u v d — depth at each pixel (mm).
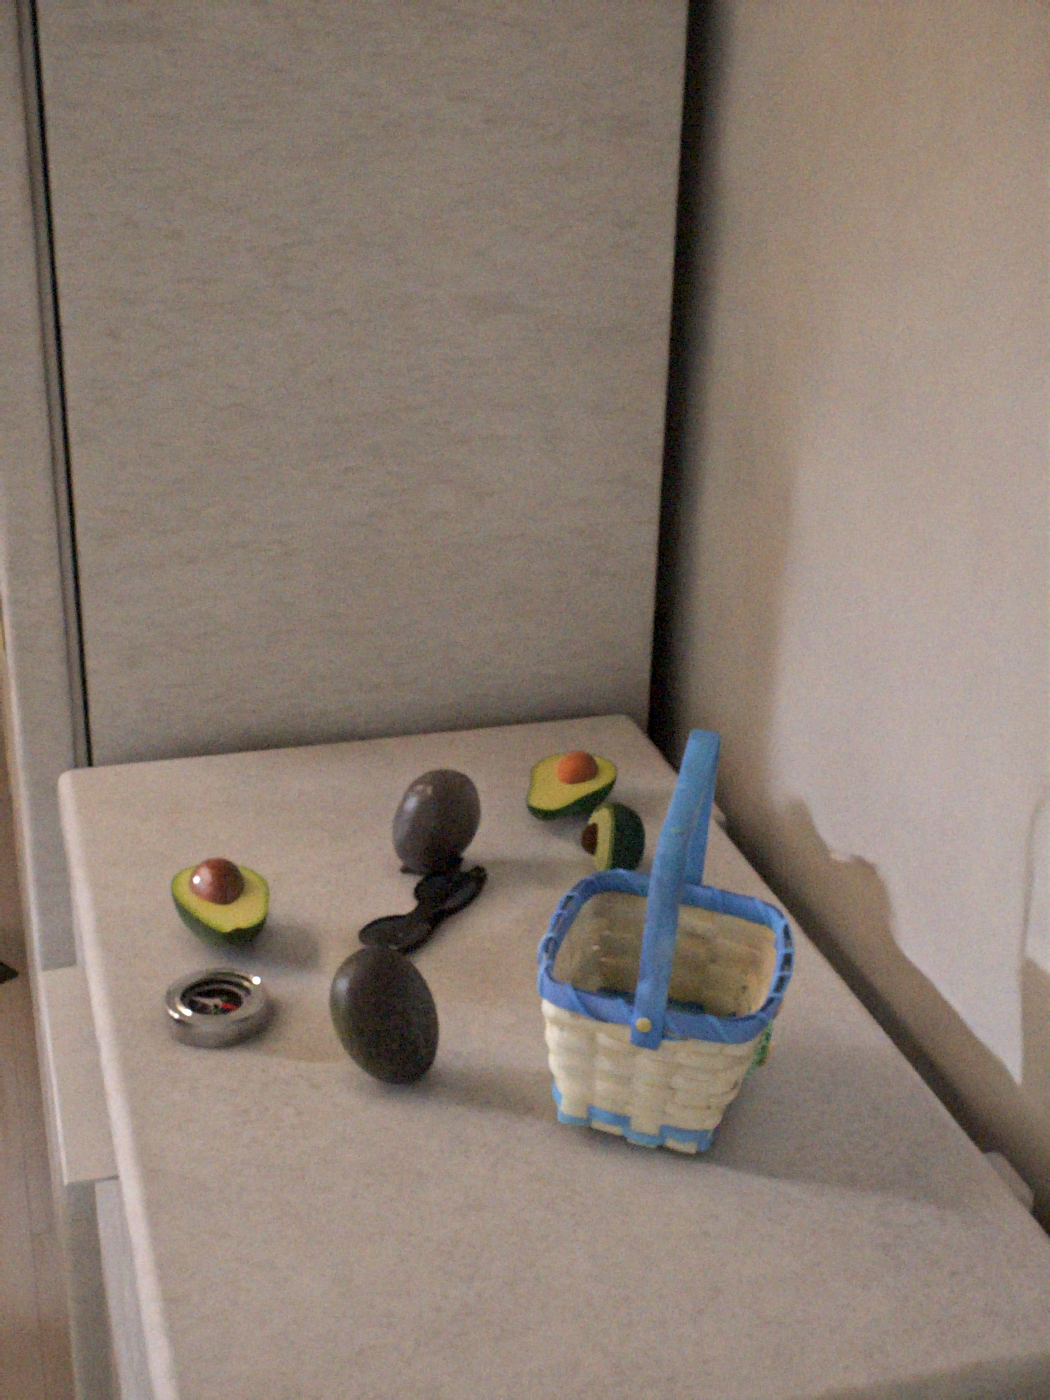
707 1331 1113
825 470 1584
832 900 1651
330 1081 1325
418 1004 1291
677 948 1369
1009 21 1252
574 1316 1122
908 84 1389
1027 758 1317
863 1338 1111
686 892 1359
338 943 1488
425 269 1705
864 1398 1073
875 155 1448
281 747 1854
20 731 1775
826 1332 1115
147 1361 1110
